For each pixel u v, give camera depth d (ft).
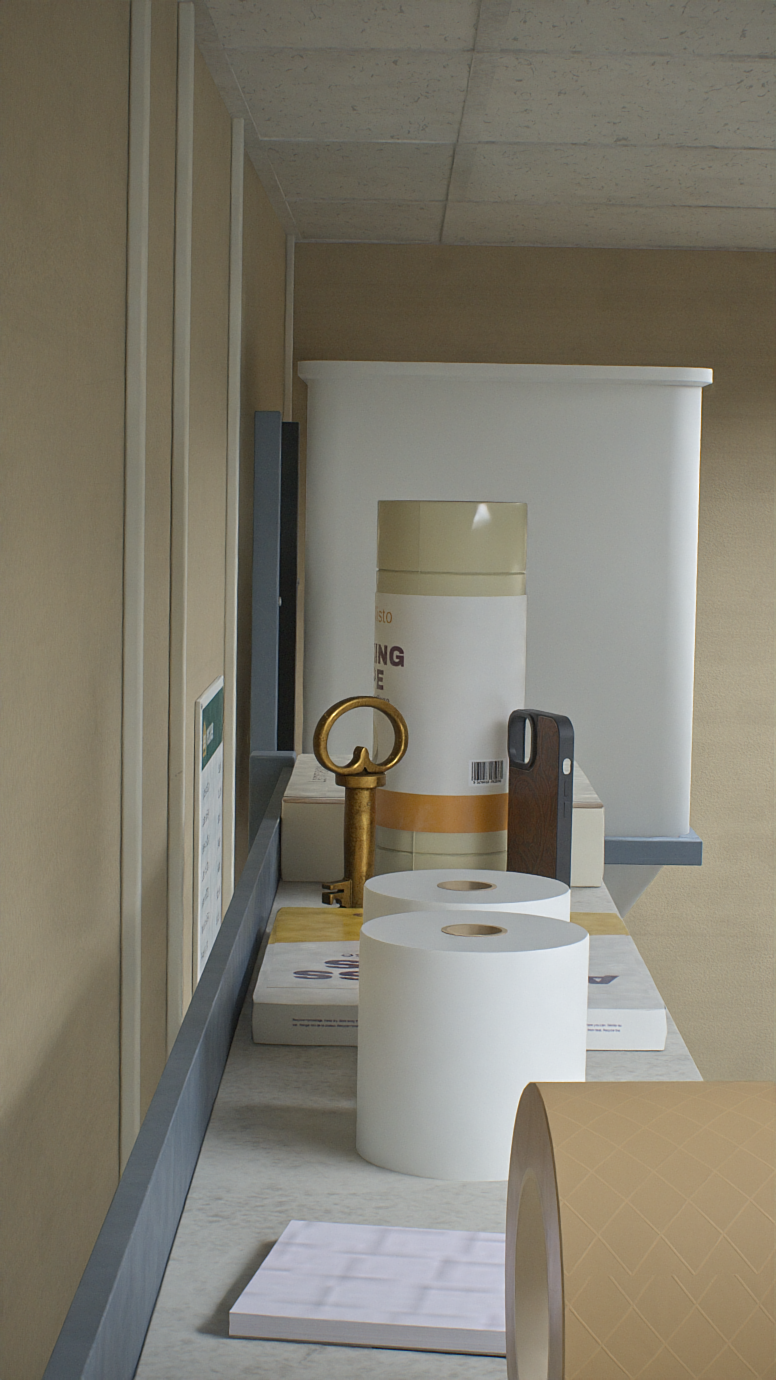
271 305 11.588
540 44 7.142
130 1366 2.646
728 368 13.306
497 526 5.392
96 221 4.905
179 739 6.704
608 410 9.188
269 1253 3.015
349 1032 4.253
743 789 13.512
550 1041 3.471
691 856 9.235
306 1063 4.131
